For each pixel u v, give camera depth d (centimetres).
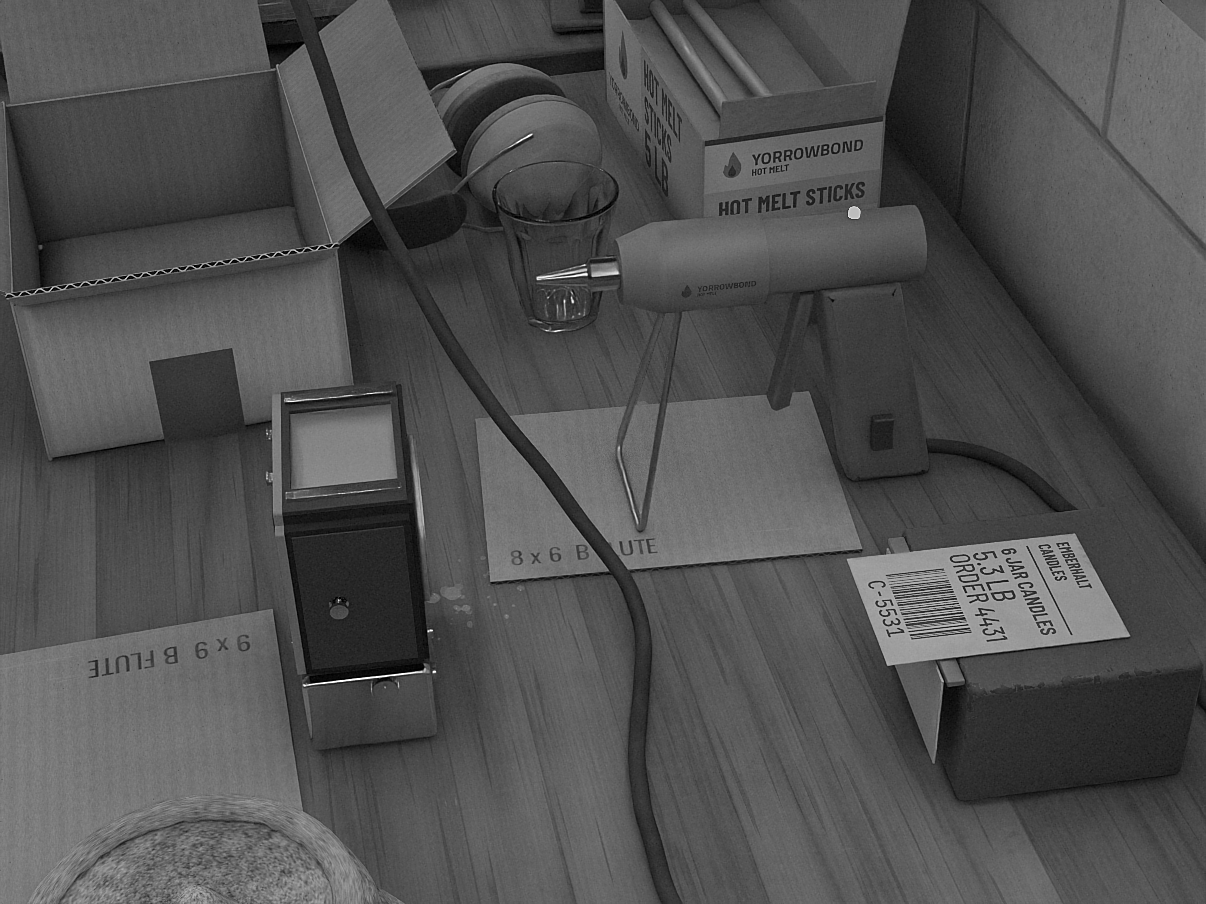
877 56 127.2
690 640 100.3
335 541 86.2
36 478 112.9
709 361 121.0
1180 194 105.5
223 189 135.0
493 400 101.7
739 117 123.6
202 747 94.4
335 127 99.0
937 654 87.8
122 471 113.2
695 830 89.8
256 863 67.8
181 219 135.5
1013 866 87.6
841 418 107.5
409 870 88.2
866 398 106.6
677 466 111.8
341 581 87.6
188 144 132.4
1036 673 86.8
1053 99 120.3
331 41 127.8
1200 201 103.4
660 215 135.9
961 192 138.4
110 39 130.2
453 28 162.1
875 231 100.5
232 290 110.5
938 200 136.8
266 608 103.1
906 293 126.9
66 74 128.8
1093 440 113.4
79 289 100.9
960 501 109.1
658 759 93.5
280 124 133.4
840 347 104.1
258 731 95.2
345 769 93.4
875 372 105.6
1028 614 89.8
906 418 107.9
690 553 105.5
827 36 135.1
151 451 114.8
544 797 91.7
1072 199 119.7
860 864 87.9
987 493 109.6
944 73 138.3
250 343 112.8
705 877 87.5
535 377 120.1
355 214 111.7
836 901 86.2
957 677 86.7
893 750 93.6
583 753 93.9
